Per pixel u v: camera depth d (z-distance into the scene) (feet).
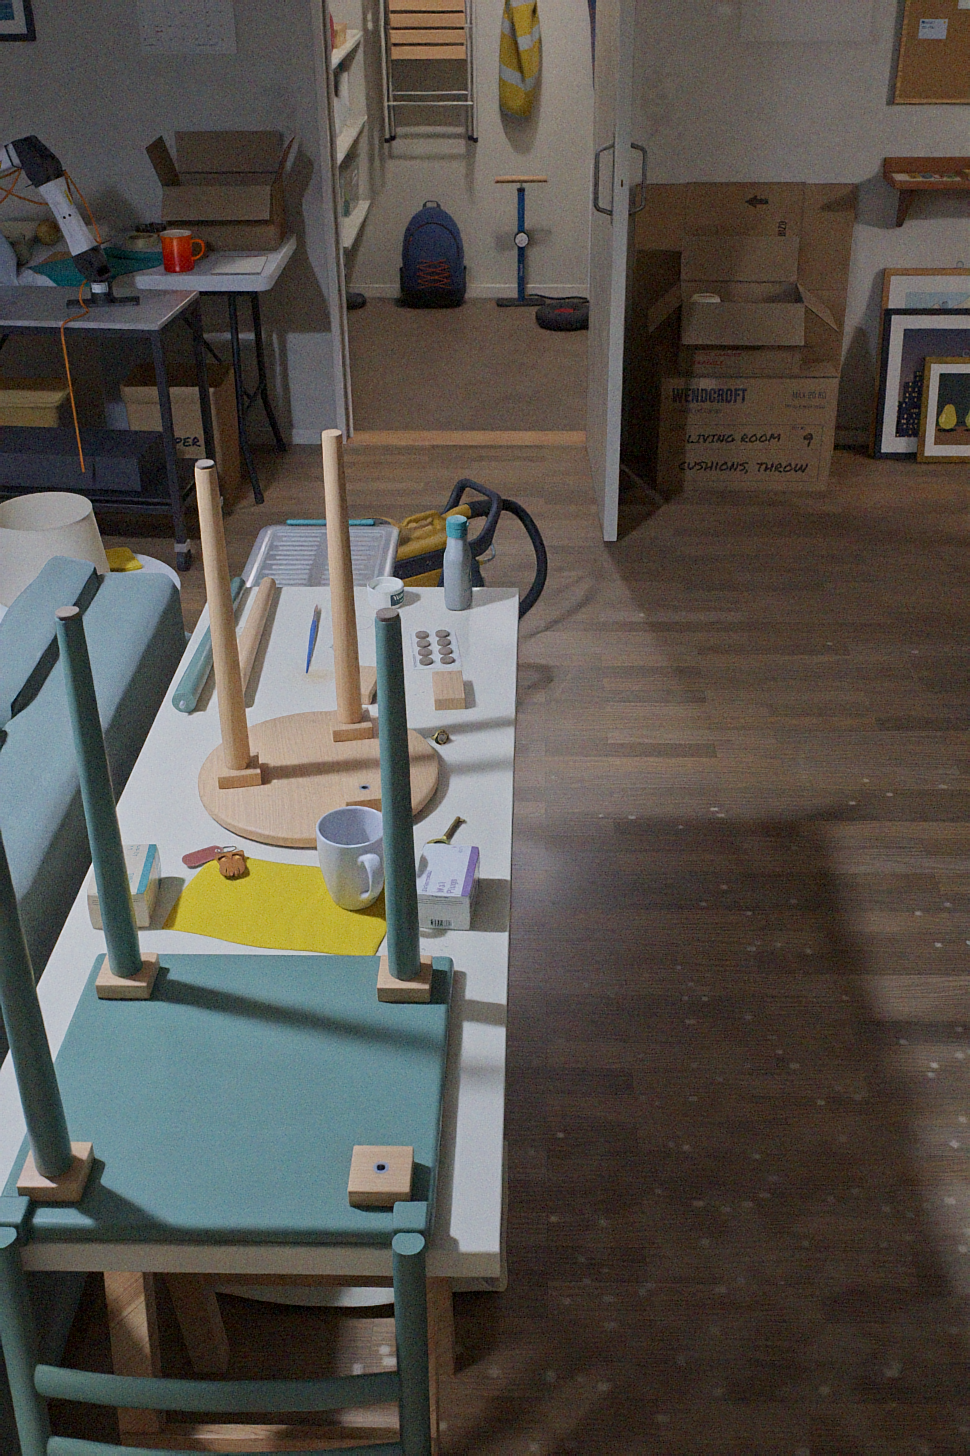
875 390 16.962
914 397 16.888
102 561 10.272
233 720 6.360
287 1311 7.216
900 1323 7.136
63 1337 6.385
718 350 15.587
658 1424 6.688
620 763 11.497
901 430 17.009
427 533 12.521
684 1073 8.595
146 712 7.662
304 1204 4.494
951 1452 6.563
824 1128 8.221
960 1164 7.991
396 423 18.290
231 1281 6.467
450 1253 4.436
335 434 6.164
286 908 5.862
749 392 15.736
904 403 16.911
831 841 10.582
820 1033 8.877
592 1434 6.648
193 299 14.263
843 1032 8.883
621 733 11.884
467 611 8.129
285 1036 5.129
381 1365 6.957
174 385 16.145
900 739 11.778
